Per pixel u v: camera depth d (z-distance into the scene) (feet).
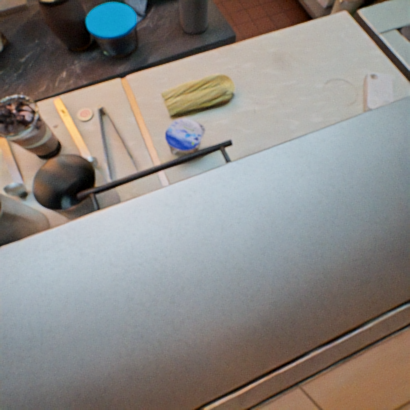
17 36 2.550
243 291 1.008
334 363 0.960
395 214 1.126
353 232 1.096
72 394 0.886
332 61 2.065
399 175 1.192
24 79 2.361
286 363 0.956
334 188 1.166
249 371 0.915
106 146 1.736
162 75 1.996
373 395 0.698
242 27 6.231
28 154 1.741
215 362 0.923
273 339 0.951
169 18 2.662
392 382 0.716
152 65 2.482
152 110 1.879
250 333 0.957
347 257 1.059
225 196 1.147
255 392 0.899
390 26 2.213
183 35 2.579
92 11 2.302
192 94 1.816
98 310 0.979
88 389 0.891
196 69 2.021
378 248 1.073
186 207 1.127
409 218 1.120
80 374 0.906
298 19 6.349
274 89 1.959
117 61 2.449
